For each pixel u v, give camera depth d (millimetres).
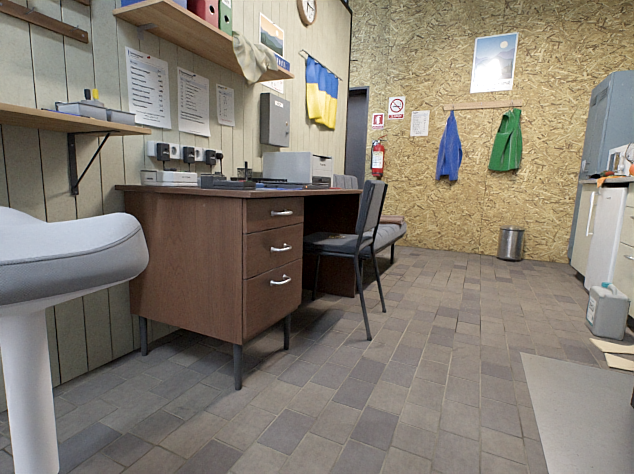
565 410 1224
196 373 1383
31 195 1138
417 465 964
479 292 2579
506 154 3780
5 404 1127
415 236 4382
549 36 3534
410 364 1509
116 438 1028
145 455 968
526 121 3711
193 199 1232
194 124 1739
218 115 1886
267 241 1271
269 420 1126
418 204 4317
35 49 1109
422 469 951
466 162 4019
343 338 1740
